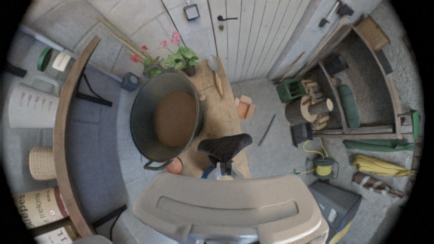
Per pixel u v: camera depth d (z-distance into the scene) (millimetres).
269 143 1108
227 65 916
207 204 58
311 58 544
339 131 486
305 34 328
